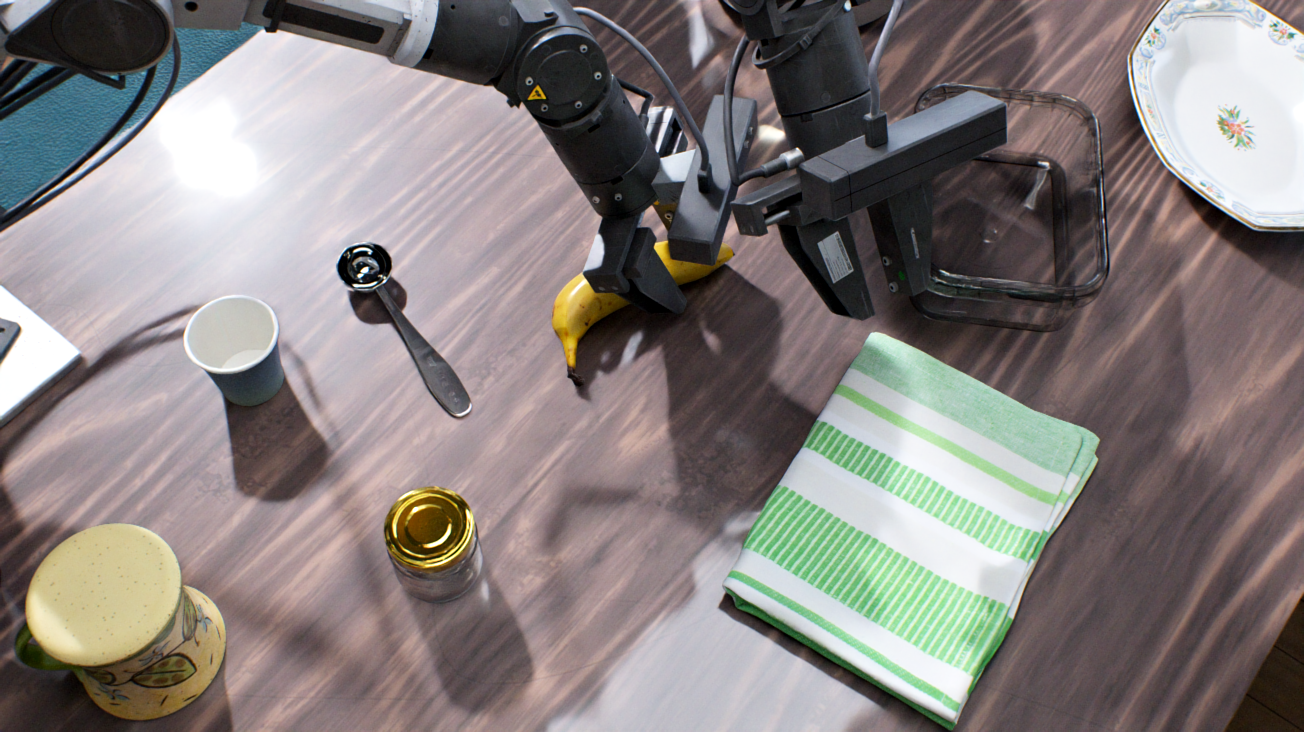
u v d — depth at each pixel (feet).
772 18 2.454
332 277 3.232
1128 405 3.080
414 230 3.312
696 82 3.593
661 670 2.726
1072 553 2.880
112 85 2.286
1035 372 3.123
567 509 2.914
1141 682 2.730
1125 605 2.818
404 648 2.741
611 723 2.666
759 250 3.298
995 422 2.995
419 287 3.221
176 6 2.256
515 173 3.414
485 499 2.924
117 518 2.884
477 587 2.814
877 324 3.187
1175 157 3.356
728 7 3.747
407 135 3.476
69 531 2.866
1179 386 3.109
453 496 2.704
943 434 2.993
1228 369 3.137
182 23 2.289
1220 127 3.514
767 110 3.544
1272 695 5.566
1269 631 2.793
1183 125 3.516
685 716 2.676
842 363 3.127
